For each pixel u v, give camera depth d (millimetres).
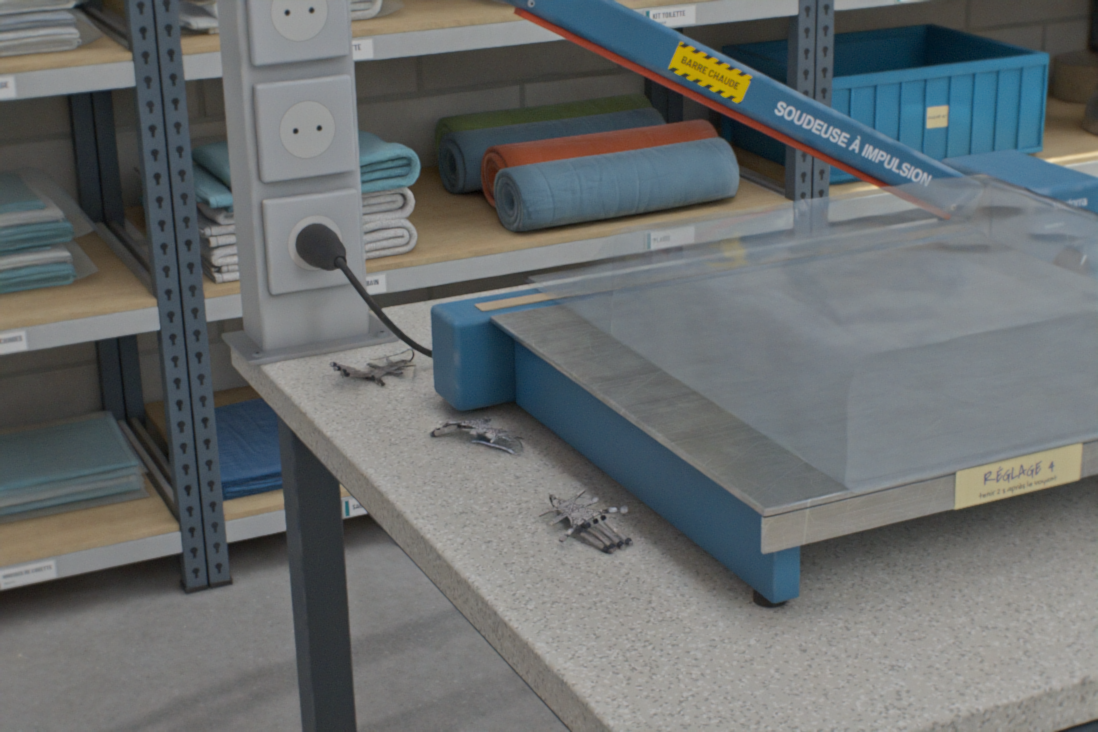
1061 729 1145
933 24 4021
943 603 1180
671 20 3254
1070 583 1201
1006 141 3721
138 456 3491
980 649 1123
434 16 3121
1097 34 4410
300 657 1789
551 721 2777
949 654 1118
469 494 1355
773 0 3333
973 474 1177
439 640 3020
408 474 1392
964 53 3909
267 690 2881
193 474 3131
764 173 3715
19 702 2863
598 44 1446
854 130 1568
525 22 3140
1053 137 3916
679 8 3253
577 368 1349
